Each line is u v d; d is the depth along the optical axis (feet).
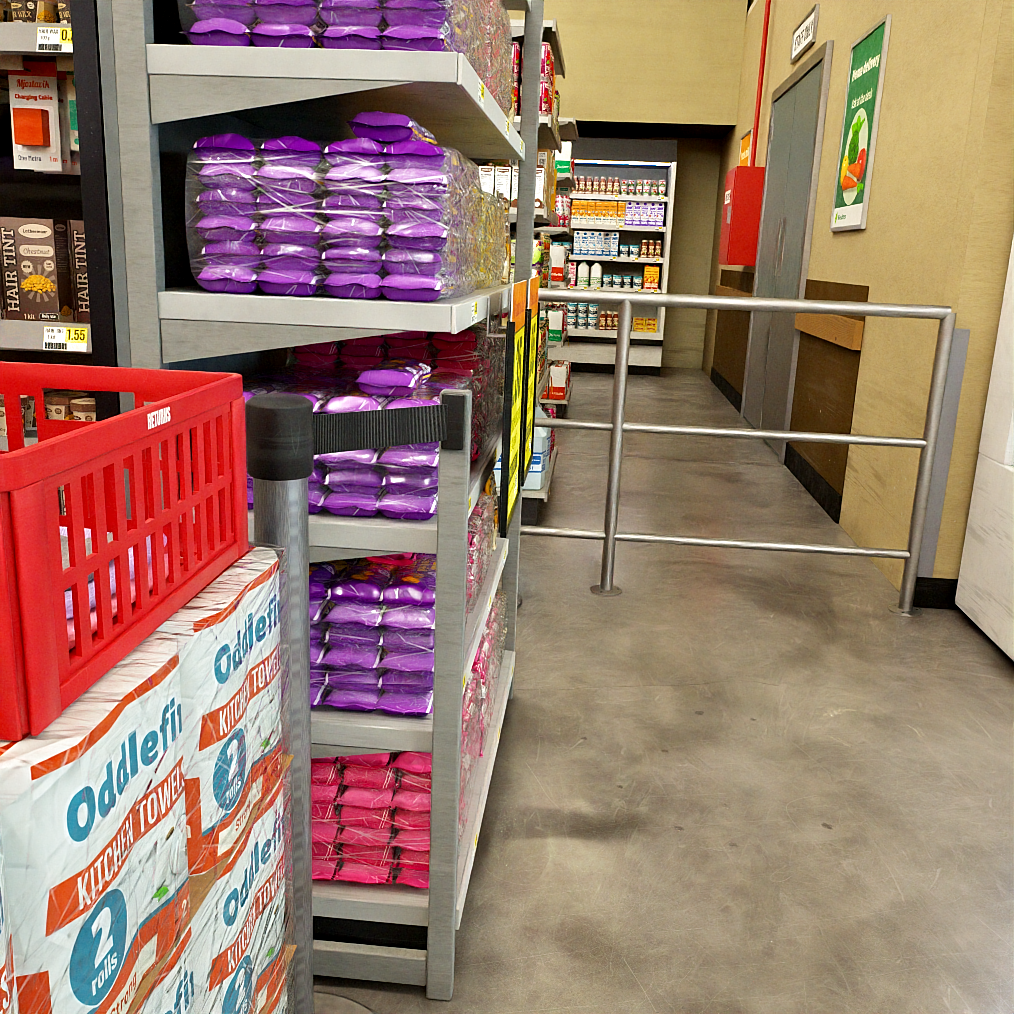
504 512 5.669
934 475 10.912
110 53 4.197
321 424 3.889
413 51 4.093
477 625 6.246
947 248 10.878
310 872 4.240
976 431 10.765
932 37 11.839
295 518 3.789
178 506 2.599
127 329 4.484
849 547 11.015
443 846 4.866
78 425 3.091
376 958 5.077
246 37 4.235
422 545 4.616
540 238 14.608
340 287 4.476
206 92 4.208
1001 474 10.045
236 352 4.472
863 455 13.703
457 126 5.569
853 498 14.080
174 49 4.176
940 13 11.601
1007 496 9.869
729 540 11.110
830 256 16.414
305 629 3.942
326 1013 4.832
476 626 6.235
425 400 4.635
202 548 2.787
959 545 11.086
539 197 12.938
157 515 2.469
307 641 3.972
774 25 23.681
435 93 4.415
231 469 3.011
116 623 2.477
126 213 4.349
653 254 32.348
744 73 28.543
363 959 5.086
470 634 6.086
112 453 2.208
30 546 1.869
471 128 5.634
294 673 3.939
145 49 4.178
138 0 4.128
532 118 7.374
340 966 5.109
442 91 4.351
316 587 4.854
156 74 4.213
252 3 4.162
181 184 4.938
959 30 10.925
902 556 10.959
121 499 2.266
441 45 4.185
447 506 4.439
